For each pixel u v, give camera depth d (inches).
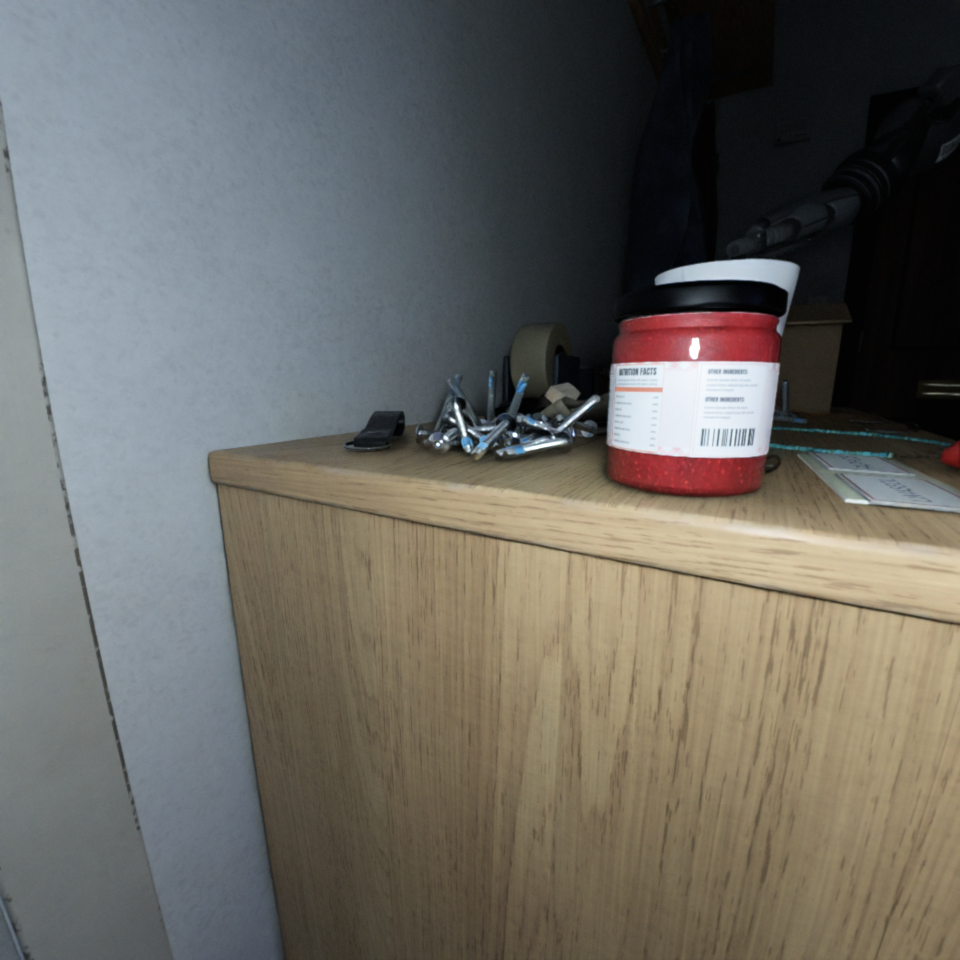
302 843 13.84
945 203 78.07
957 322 80.33
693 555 6.28
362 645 10.52
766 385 6.77
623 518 6.68
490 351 25.09
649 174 39.97
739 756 6.65
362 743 11.25
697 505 6.71
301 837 13.80
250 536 12.00
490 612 8.48
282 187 13.61
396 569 9.50
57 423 9.79
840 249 87.07
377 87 16.19
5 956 9.80
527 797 8.88
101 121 9.73
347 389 16.76
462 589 8.71
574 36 29.61
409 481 8.65
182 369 11.87
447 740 9.70
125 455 10.99
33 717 9.58
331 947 14.30
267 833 14.93
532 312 28.92
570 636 7.72
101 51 9.54
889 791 5.74
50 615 9.67
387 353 18.31
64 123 9.21
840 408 31.26
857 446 12.83
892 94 78.48
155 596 11.93
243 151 12.48
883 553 5.19
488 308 24.40
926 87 15.23
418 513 8.65
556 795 8.51
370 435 12.21
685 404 6.78
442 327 21.18
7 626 9.07
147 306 11.00
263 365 13.82
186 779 13.16
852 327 88.05
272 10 12.59
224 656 13.81
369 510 9.32
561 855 8.72
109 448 10.68
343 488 9.56
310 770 12.74
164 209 11.03
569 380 23.70
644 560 6.65
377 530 9.56
